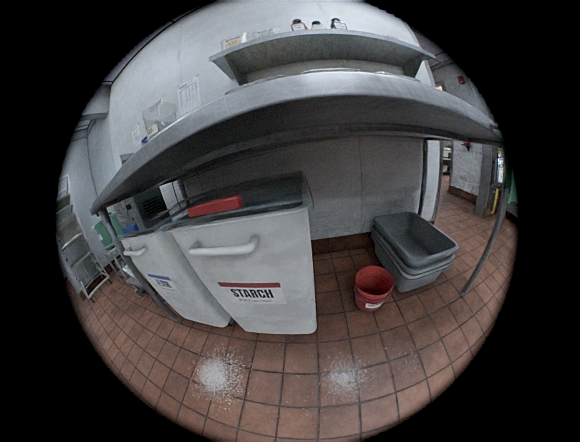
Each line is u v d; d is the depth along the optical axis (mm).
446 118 192
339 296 766
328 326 610
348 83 126
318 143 820
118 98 551
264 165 909
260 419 221
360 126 412
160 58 454
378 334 488
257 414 243
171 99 683
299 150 850
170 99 682
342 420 180
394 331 467
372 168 847
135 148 856
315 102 217
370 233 1052
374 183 889
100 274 1065
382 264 869
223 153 495
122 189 368
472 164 1022
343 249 1136
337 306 708
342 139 791
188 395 268
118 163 920
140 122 743
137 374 242
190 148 328
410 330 432
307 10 315
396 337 436
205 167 934
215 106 151
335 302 735
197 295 474
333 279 900
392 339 436
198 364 444
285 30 446
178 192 1037
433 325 385
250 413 245
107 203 392
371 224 1025
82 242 808
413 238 844
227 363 471
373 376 319
